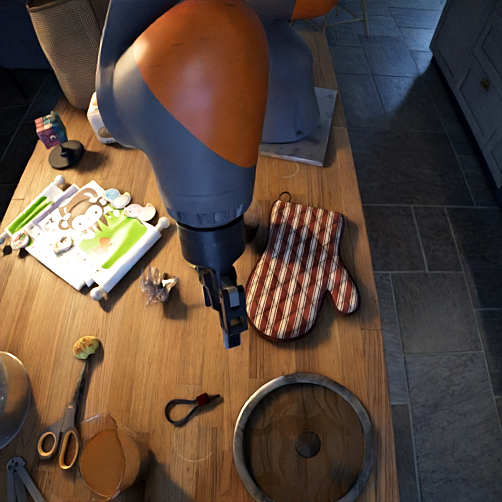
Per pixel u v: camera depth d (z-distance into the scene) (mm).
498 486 1235
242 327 390
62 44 777
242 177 325
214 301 403
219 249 368
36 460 553
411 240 1796
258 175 842
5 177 2117
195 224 343
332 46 2705
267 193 815
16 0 2087
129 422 586
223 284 381
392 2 3137
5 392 547
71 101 939
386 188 1964
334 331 656
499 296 1627
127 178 853
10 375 570
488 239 1787
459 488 1241
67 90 904
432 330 1562
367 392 601
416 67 2566
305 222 744
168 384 617
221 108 268
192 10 237
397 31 2843
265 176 840
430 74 2516
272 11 623
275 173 844
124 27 292
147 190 831
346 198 803
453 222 1845
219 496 527
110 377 624
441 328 1565
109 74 283
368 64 2576
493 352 1496
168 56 246
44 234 770
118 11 281
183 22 239
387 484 526
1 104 2521
